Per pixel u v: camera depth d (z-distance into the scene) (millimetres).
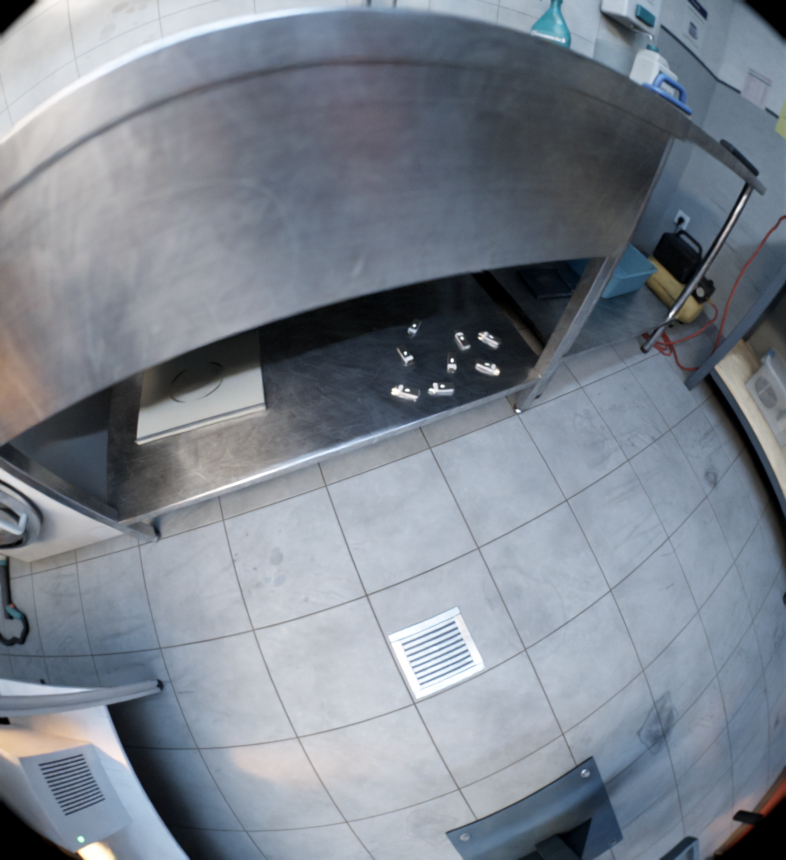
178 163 174
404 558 793
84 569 688
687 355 1203
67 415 589
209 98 142
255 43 116
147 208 190
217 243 250
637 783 384
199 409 736
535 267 1040
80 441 625
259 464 690
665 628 655
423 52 157
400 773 506
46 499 472
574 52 157
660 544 789
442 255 367
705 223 1040
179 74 112
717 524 803
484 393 795
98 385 299
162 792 366
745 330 741
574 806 384
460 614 720
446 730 571
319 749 534
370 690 626
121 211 179
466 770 506
